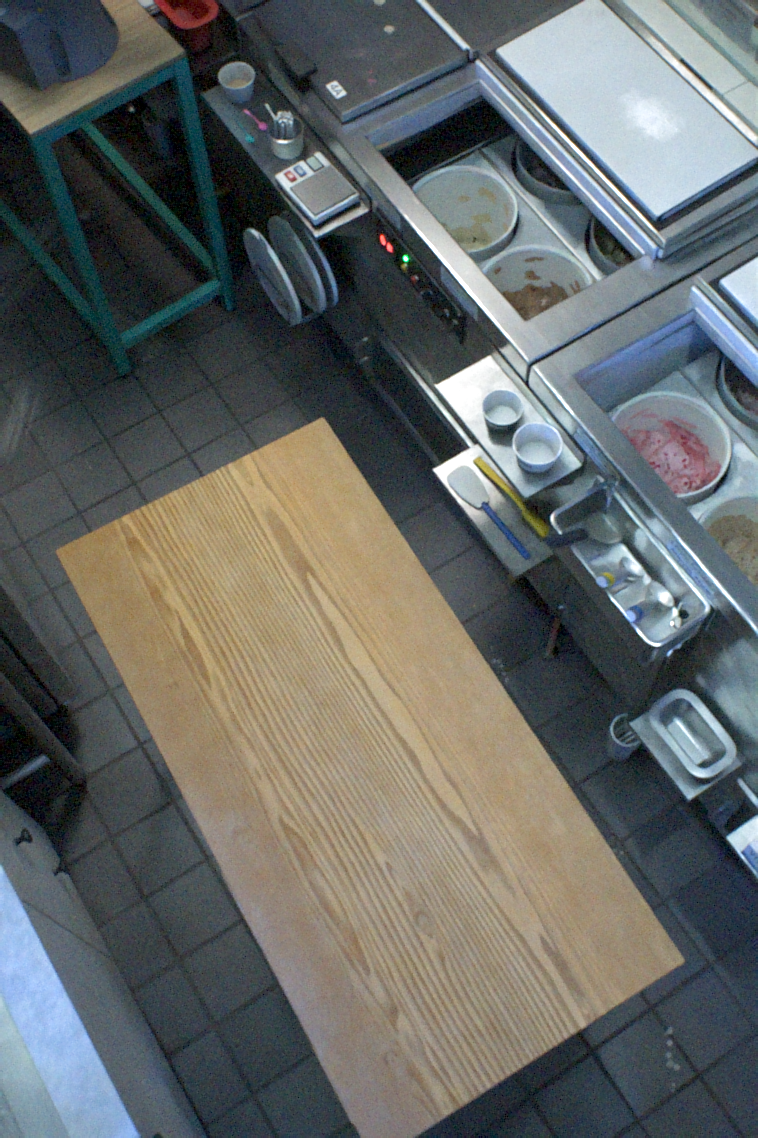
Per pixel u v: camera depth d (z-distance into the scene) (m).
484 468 2.659
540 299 2.755
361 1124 1.635
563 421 2.290
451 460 2.690
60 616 3.040
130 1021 2.330
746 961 2.662
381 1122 1.636
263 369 3.350
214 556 2.004
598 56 2.516
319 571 1.989
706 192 2.377
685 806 2.811
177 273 3.498
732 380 2.618
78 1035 1.754
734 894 2.724
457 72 2.622
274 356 3.369
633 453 2.207
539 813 1.813
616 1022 2.612
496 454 2.324
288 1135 2.526
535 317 2.340
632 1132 2.519
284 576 1.986
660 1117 2.531
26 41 2.499
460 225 2.890
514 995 1.703
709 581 2.107
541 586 2.884
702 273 2.311
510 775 1.838
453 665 1.916
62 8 2.491
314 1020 1.693
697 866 2.751
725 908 2.711
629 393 2.485
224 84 2.729
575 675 2.954
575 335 2.322
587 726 2.897
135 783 2.853
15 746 2.897
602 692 2.933
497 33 2.633
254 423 3.276
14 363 3.371
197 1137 2.309
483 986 1.709
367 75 2.585
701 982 2.644
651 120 2.438
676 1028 2.605
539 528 2.578
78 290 3.478
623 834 2.785
